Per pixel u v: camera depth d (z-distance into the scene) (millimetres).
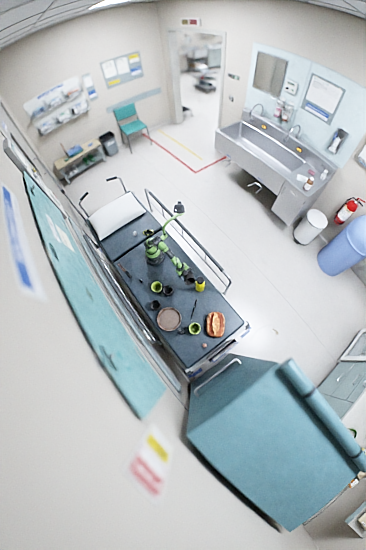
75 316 773
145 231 2051
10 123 1578
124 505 240
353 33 632
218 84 4833
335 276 2507
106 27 1601
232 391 894
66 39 1473
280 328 2330
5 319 366
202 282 1580
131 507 246
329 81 1184
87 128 3029
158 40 2187
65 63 1801
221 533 308
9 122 1544
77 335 680
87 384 516
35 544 74
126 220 2049
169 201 3088
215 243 2784
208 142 3601
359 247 1785
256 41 1358
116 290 1553
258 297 2487
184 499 385
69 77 2040
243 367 1164
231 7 1111
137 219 2111
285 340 2273
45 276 726
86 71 2114
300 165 2202
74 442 300
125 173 3398
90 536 131
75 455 272
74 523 137
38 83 1813
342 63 933
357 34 615
